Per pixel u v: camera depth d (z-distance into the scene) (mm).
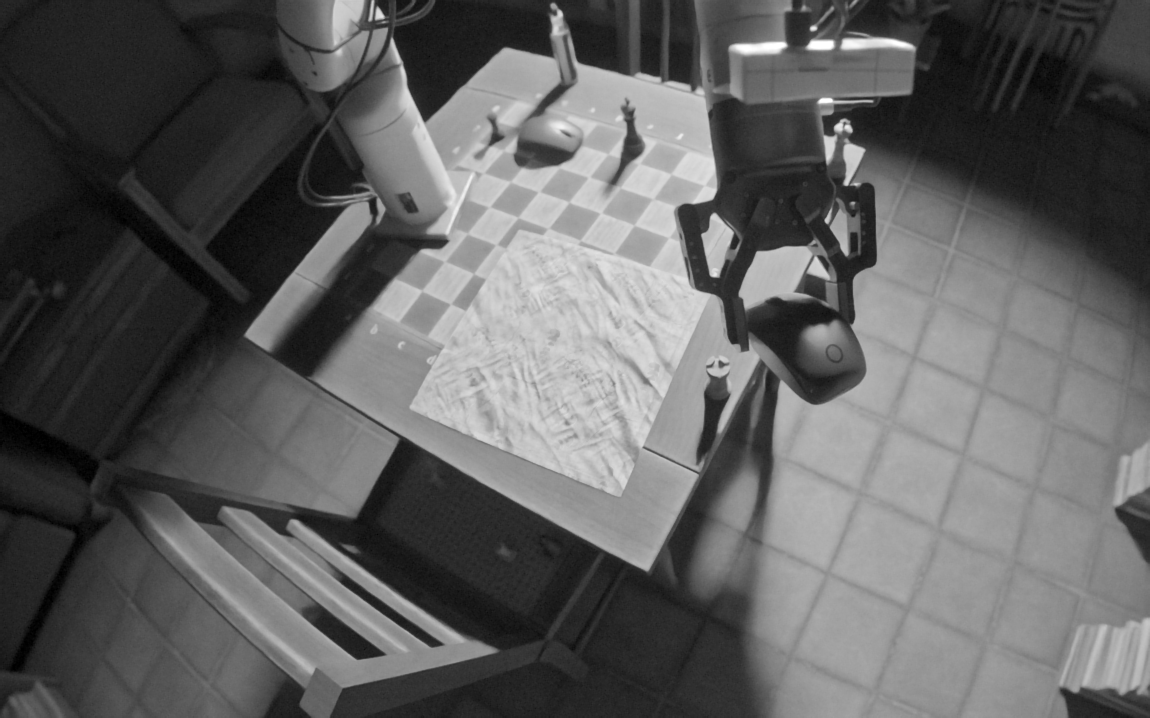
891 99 1973
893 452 1442
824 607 1297
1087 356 1540
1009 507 1375
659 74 2042
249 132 1460
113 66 1325
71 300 1186
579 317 740
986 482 1403
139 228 1705
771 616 1293
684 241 392
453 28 2247
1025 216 1748
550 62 962
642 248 782
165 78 1491
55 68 1178
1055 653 1226
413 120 675
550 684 1237
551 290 758
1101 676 1075
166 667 1219
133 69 1384
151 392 1530
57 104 1225
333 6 466
